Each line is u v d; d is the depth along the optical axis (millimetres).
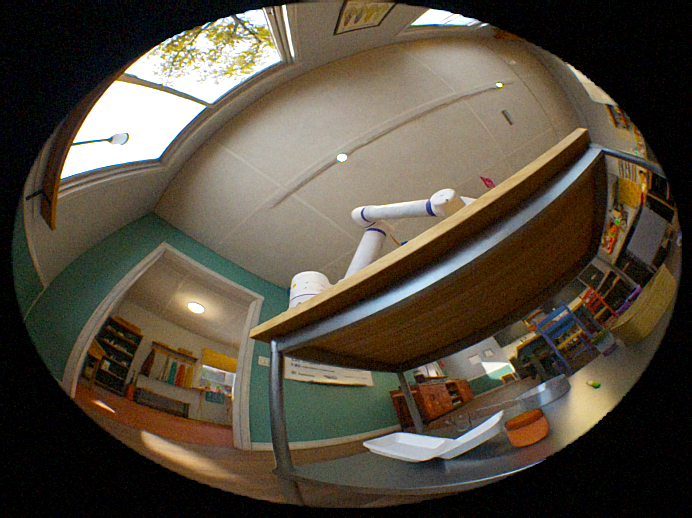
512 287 599
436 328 688
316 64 914
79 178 344
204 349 3340
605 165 204
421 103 1386
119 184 768
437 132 1639
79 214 495
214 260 2187
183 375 2389
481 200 380
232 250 2317
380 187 2047
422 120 1538
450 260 402
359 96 1319
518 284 596
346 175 1919
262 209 2040
